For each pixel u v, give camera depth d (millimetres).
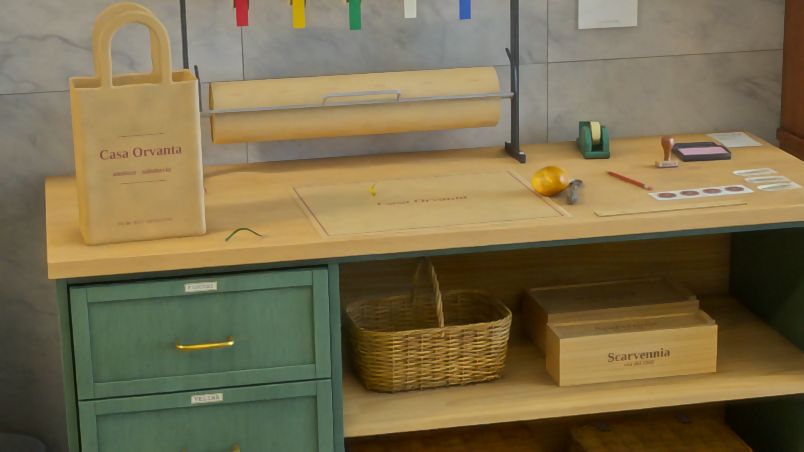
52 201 3608
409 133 3965
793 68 4038
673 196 3535
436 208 3491
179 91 3253
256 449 3385
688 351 3676
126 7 3302
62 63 3767
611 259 4131
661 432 3966
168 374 3309
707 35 4046
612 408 3550
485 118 3810
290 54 3861
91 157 3240
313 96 3719
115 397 3304
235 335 3315
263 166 3865
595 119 4045
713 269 4192
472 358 3634
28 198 3830
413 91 3759
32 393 3949
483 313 4102
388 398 3594
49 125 3797
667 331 3654
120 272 3222
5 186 3813
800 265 3789
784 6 4065
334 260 3331
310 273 3307
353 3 3702
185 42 3670
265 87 3715
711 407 4290
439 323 3589
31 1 3719
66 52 3763
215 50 3826
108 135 3239
